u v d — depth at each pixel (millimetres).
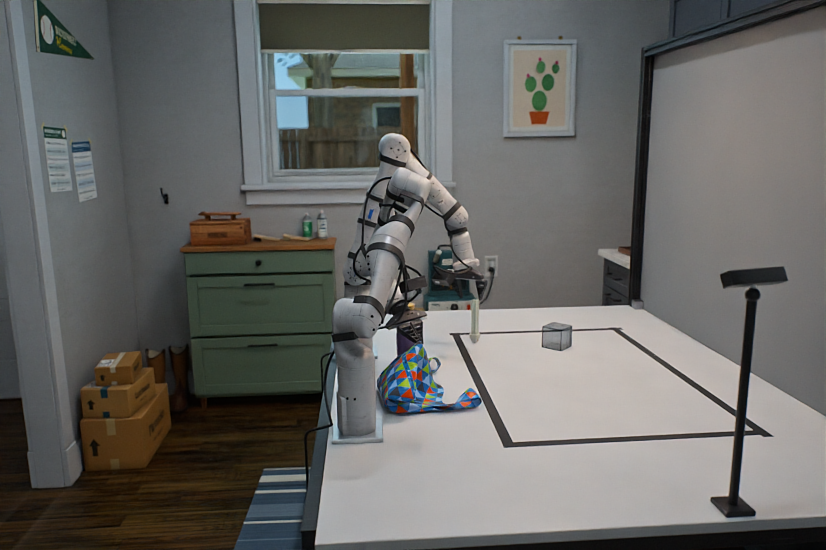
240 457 3179
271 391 3746
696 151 2361
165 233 3819
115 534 2557
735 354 2143
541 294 4079
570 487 1382
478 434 1639
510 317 2739
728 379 2000
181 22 3605
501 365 2147
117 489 2893
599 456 1517
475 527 1241
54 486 2913
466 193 3918
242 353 3695
